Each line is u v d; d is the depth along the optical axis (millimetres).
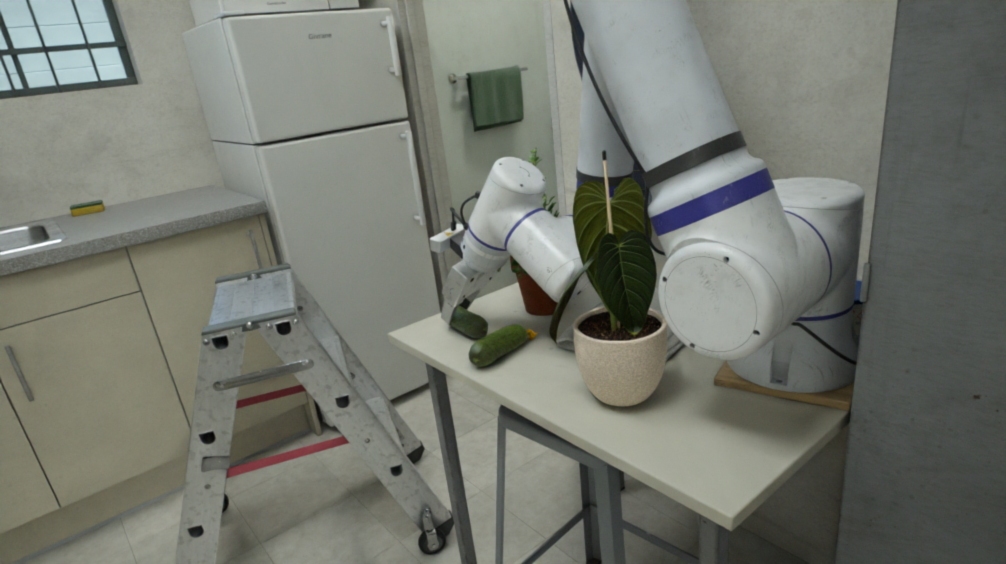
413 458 2109
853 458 874
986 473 746
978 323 701
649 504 1821
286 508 1984
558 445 1058
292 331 1435
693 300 785
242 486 2118
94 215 2082
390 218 2283
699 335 796
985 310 692
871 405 829
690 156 756
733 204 743
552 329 965
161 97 2267
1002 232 657
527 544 1726
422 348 1237
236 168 2192
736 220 744
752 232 745
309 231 2100
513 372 1104
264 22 1866
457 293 1185
